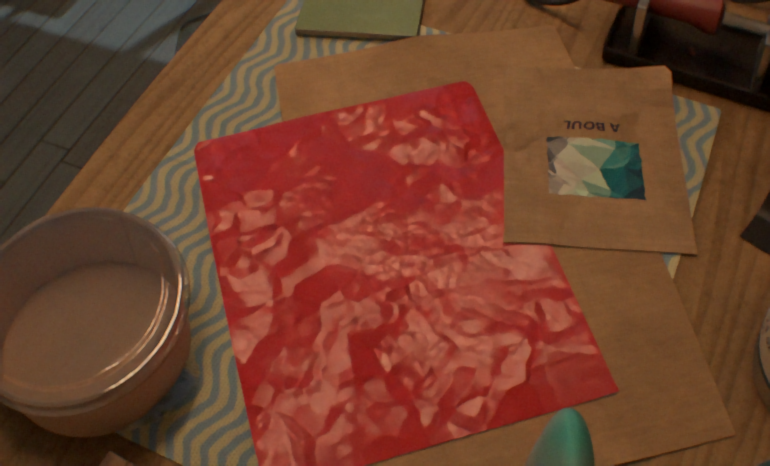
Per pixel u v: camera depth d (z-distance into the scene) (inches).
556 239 25.02
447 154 27.17
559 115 28.01
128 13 85.36
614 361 22.81
